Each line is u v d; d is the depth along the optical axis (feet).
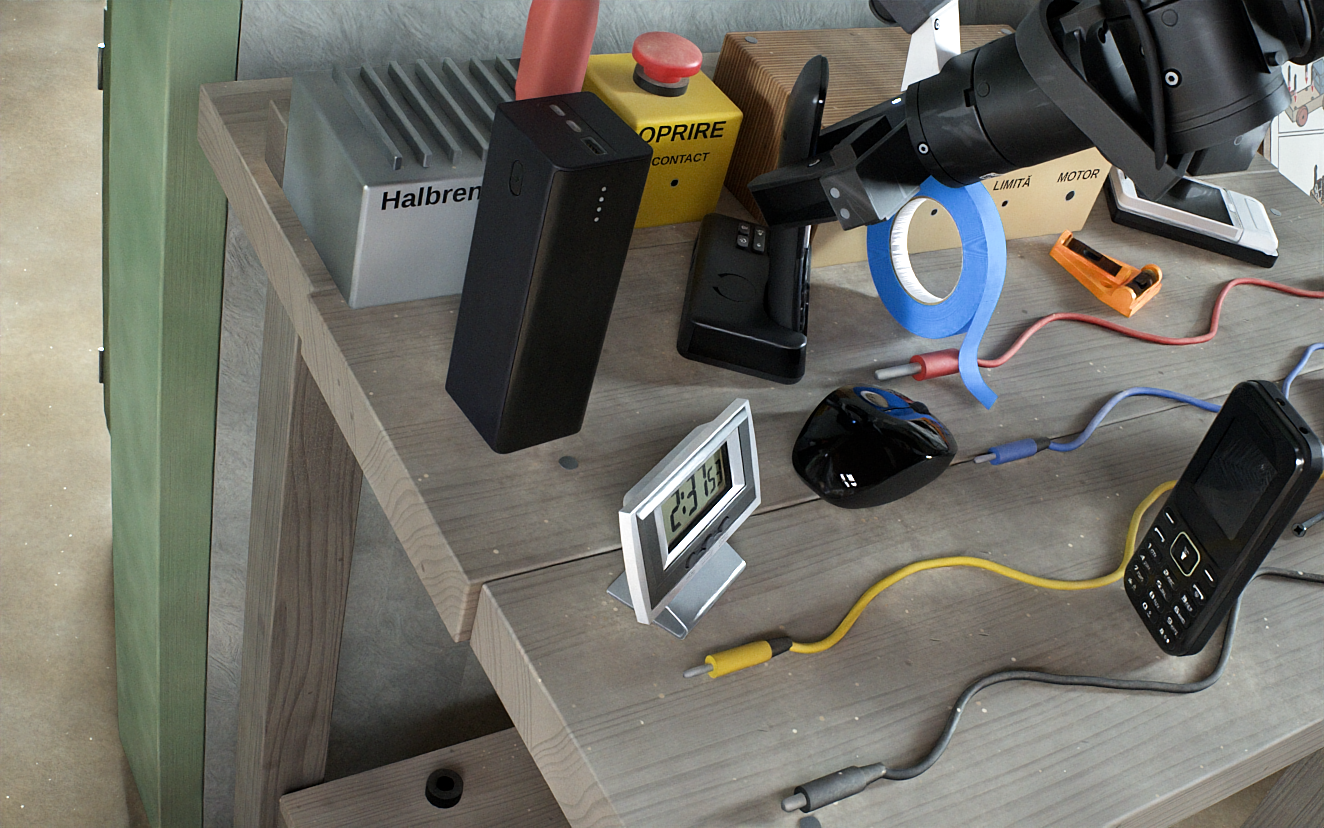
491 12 3.170
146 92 3.042
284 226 2.538
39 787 4.673
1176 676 2.213
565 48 2.089
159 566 3.772
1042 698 2.113
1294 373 2.960
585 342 2.165
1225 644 2.277
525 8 3.208
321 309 2.391
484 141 2.378
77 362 6.222
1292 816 3.679
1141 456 2.629
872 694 2.042
